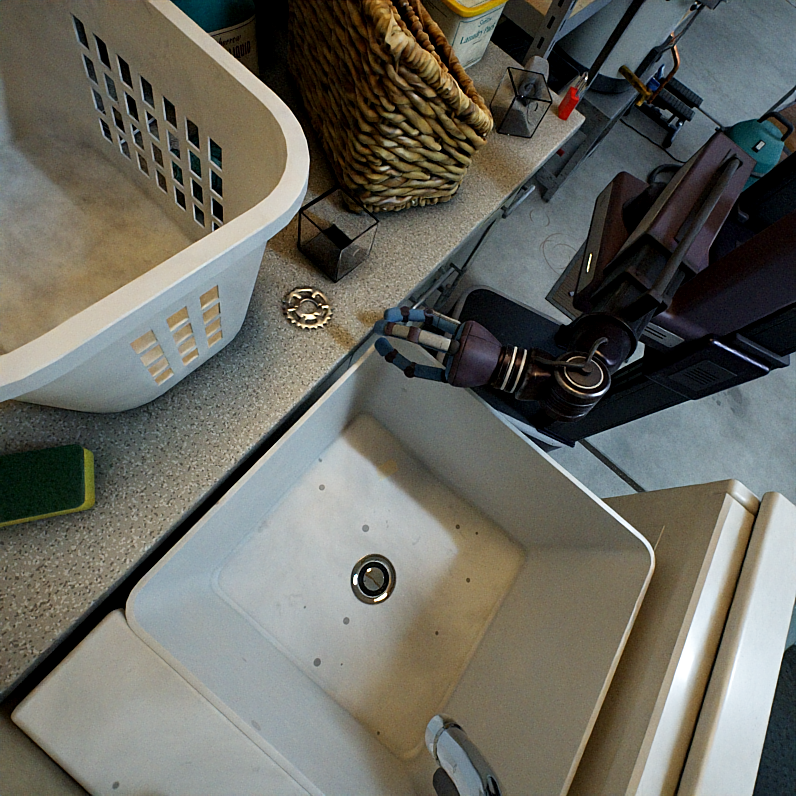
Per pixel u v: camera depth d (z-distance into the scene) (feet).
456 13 2.371
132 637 1.378
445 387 2.117
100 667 1.331
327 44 1.843
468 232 2.304
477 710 2.186
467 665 2.523
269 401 1.697
